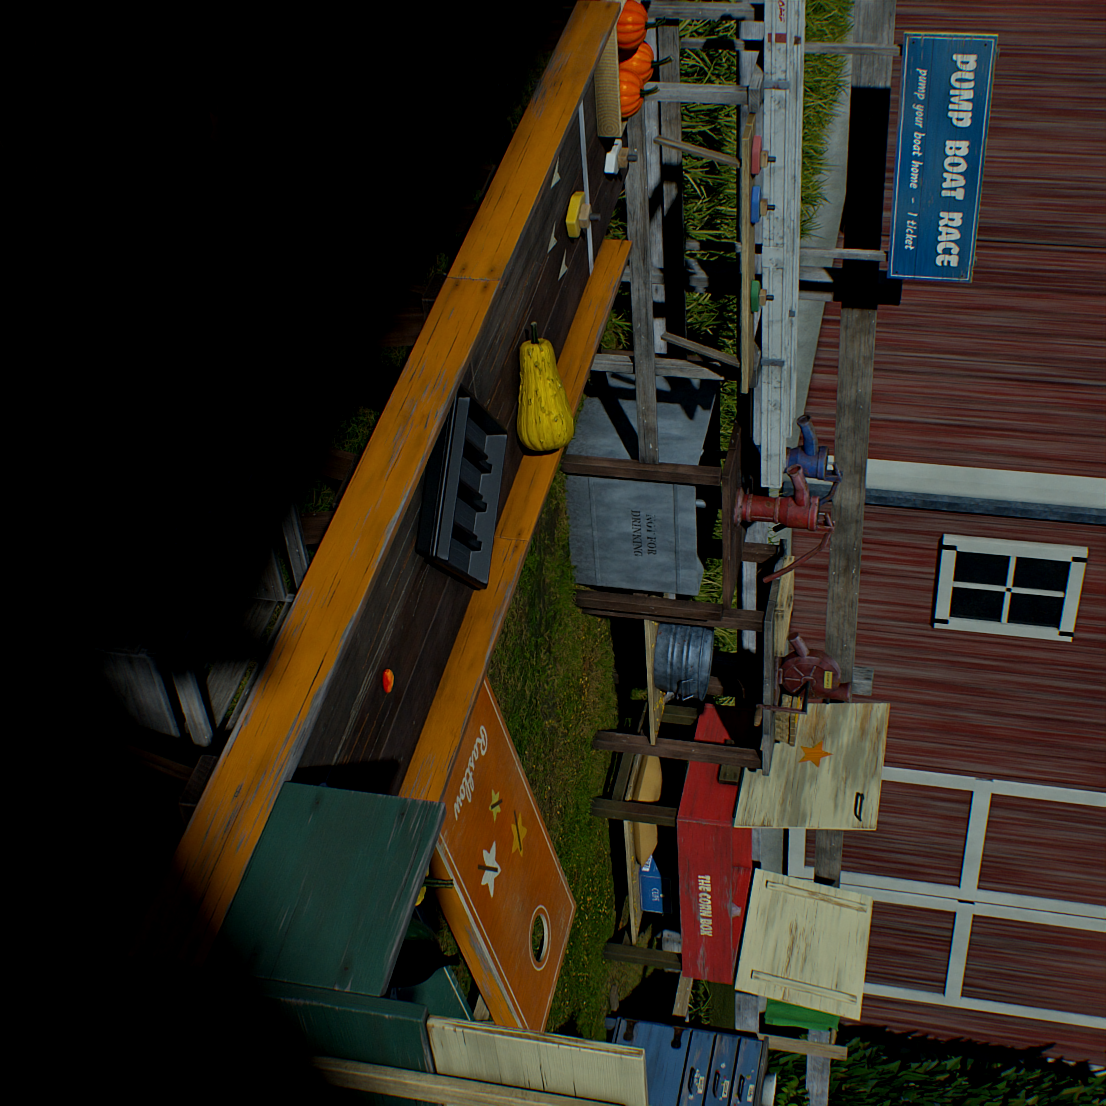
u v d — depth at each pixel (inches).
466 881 197.23
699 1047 336.71
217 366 129.92
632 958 330.39
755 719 278.87
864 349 275.19
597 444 256.24
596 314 164.89
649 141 258.67
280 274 134.22
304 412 147.53
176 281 121.89
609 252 172.64
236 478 123.94
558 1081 81.22
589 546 263.31
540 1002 218.54
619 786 305.88
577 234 157.73
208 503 119.42
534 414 143.65
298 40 139.49
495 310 135.92
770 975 329.11
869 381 279.15
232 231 129.77
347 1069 83.44
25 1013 110.63
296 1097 87.82
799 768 300.55
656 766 314.56
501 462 135.82
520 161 137.13
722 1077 331.59
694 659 283.94
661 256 271.93
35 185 101.75
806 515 254.56
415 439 111.98
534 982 216.79
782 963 332.08
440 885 97.44
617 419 260.28
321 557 104.23
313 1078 84.57
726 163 208.26
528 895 215.99
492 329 135.59
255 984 82.17
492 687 223.76
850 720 305.99
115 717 114.45
